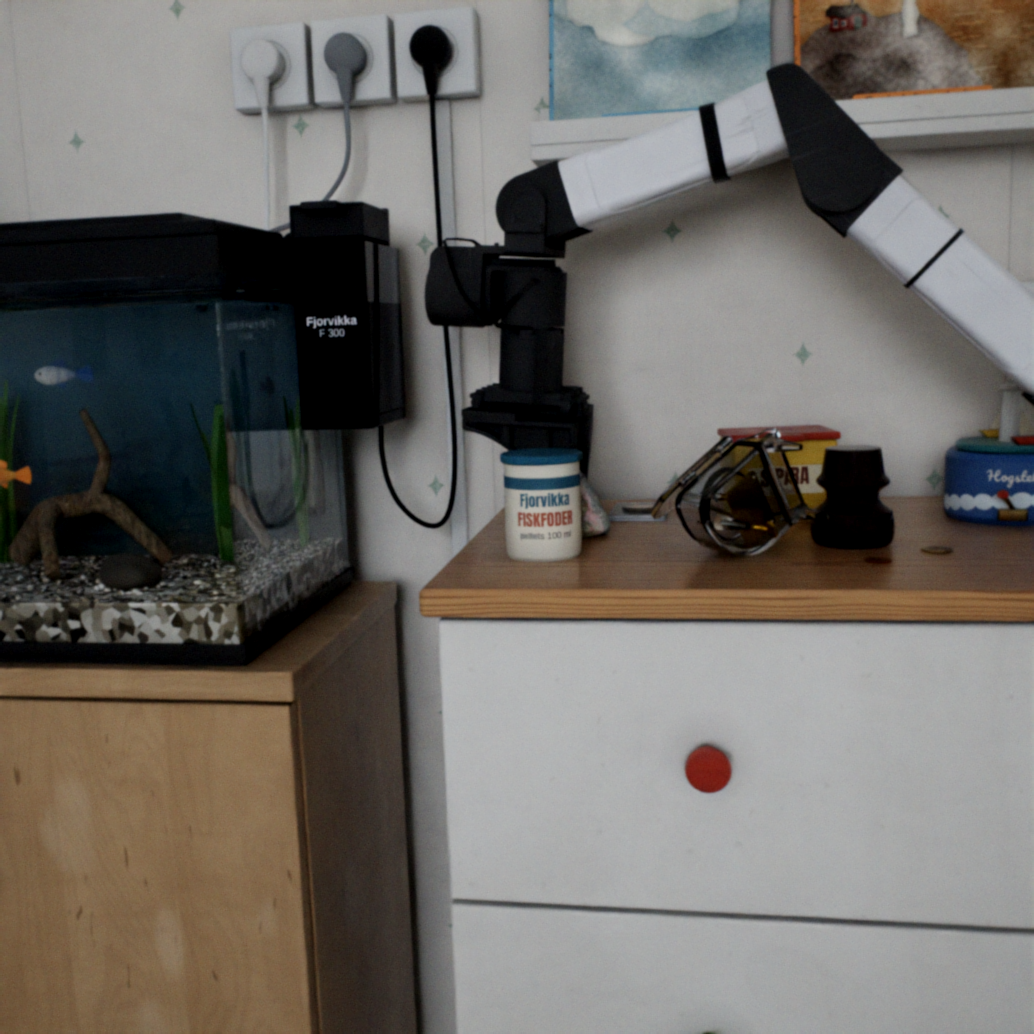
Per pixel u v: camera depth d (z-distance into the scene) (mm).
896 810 803
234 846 948
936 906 809
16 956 1002
